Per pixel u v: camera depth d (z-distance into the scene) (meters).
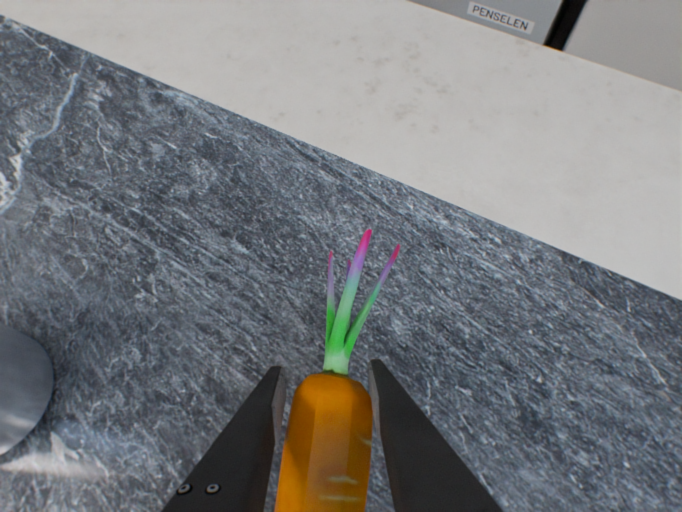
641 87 0.321
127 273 0.257
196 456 0.216
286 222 0.271
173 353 0.237
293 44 0.340
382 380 0.161
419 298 0.250
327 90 0.320
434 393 0.229
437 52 0.336
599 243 0.268
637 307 0.248
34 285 0.254
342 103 0.315
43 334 0.242
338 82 0.323
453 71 0.328
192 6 0.358
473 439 0.219
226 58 0.333
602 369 0.234
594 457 0.216
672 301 0.250
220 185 0.282
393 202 0.277
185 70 0.328
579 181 0.287
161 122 0.304
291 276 0.256
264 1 0.361
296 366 0.234
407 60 0.333
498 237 0.267
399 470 0.112
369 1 0.361
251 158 0.291
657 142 0.300
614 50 0.580
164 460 0.215
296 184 0.283
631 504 0.207
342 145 0.299
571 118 0.309
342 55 0.335
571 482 0.211
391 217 0.272
